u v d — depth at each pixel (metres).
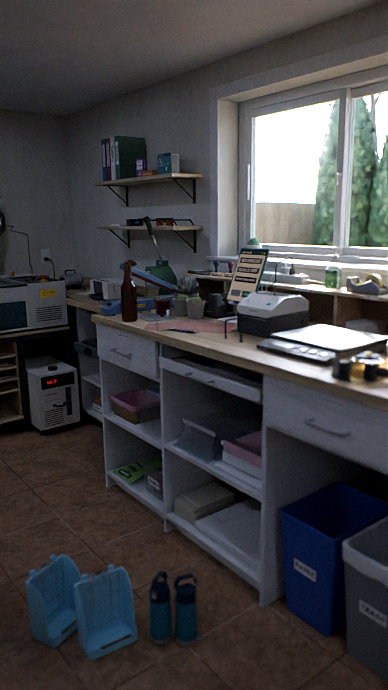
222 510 2.316
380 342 1.803
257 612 1.903
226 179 2.852
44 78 3.003
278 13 2.087
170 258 3.272
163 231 3.289
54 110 3.886
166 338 2.109
